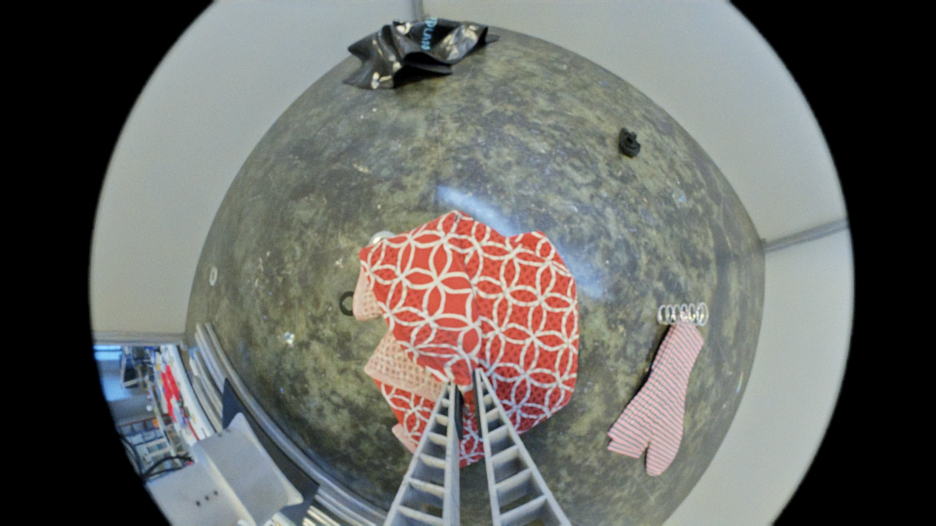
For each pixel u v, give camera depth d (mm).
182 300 158
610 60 199
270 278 180
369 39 157
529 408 148
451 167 191
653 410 151
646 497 146
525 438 165
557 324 155
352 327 175
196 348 167
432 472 53
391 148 195
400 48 151
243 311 176
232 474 62
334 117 204
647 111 211
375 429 165
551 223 185
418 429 159
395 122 199
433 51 207
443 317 135
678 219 188
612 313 177
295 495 113
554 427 166
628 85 219
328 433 163
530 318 157
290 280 180
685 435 157
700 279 180
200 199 146
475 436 148
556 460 161
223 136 130
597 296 178
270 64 114
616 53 177
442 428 72
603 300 178
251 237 186
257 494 72
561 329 154
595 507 150
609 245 183
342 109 205
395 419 167
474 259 160
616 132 201
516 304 158
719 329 173
